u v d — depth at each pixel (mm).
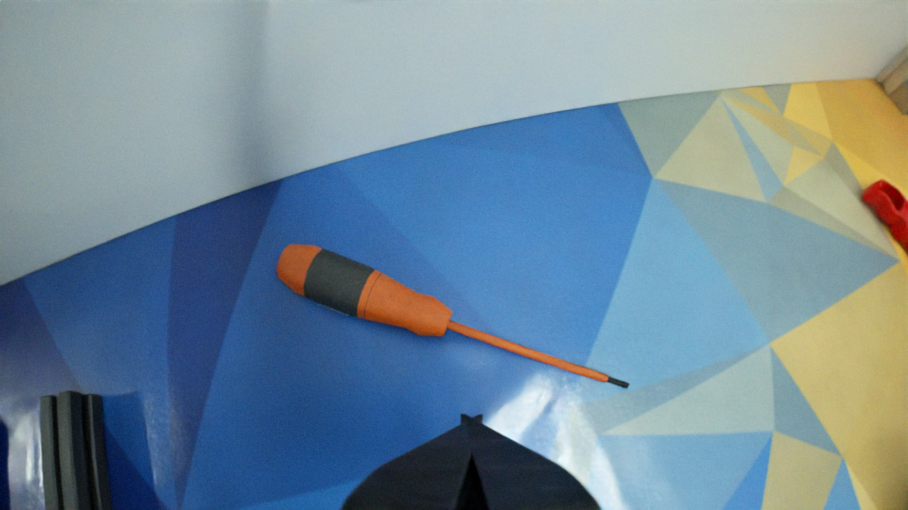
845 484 183
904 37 263
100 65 136
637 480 194
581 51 230
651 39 230
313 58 184
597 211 253
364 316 211
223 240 246
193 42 149
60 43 118
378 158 267
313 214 252
